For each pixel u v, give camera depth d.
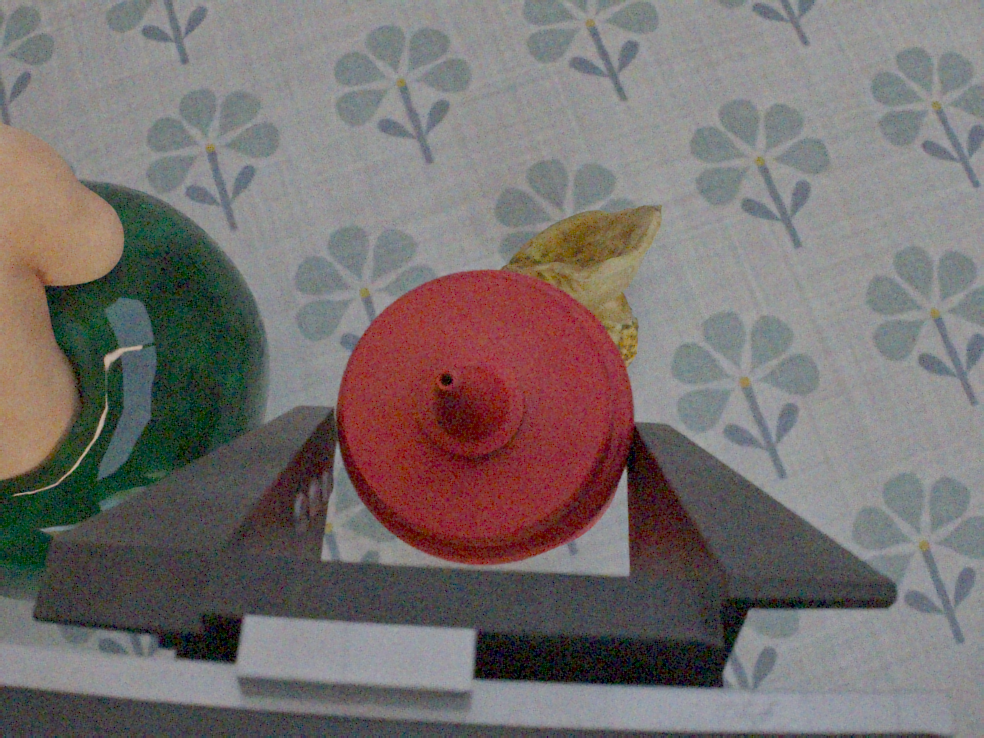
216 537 0.135
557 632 0.120
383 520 0.219
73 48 0.485
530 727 0.118
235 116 0.473
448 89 0.471
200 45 0.482
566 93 0.468
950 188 0.452
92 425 0.347
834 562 0.137
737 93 0.465
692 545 0.152
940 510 0.422
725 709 0.120
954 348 0.436
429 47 0.476
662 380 0.438
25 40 0.488
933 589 0.415
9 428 0.330
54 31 0.488
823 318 0.441
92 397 0.349
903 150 0.457
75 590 0.126
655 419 0.435
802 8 0.474
